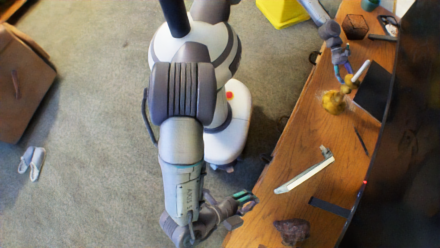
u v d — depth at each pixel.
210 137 1.066
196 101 0.283
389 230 0.358
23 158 1.259
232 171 1.271
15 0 1.806
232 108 1.106
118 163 1.307
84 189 1.258
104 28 1.663
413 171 0.376
